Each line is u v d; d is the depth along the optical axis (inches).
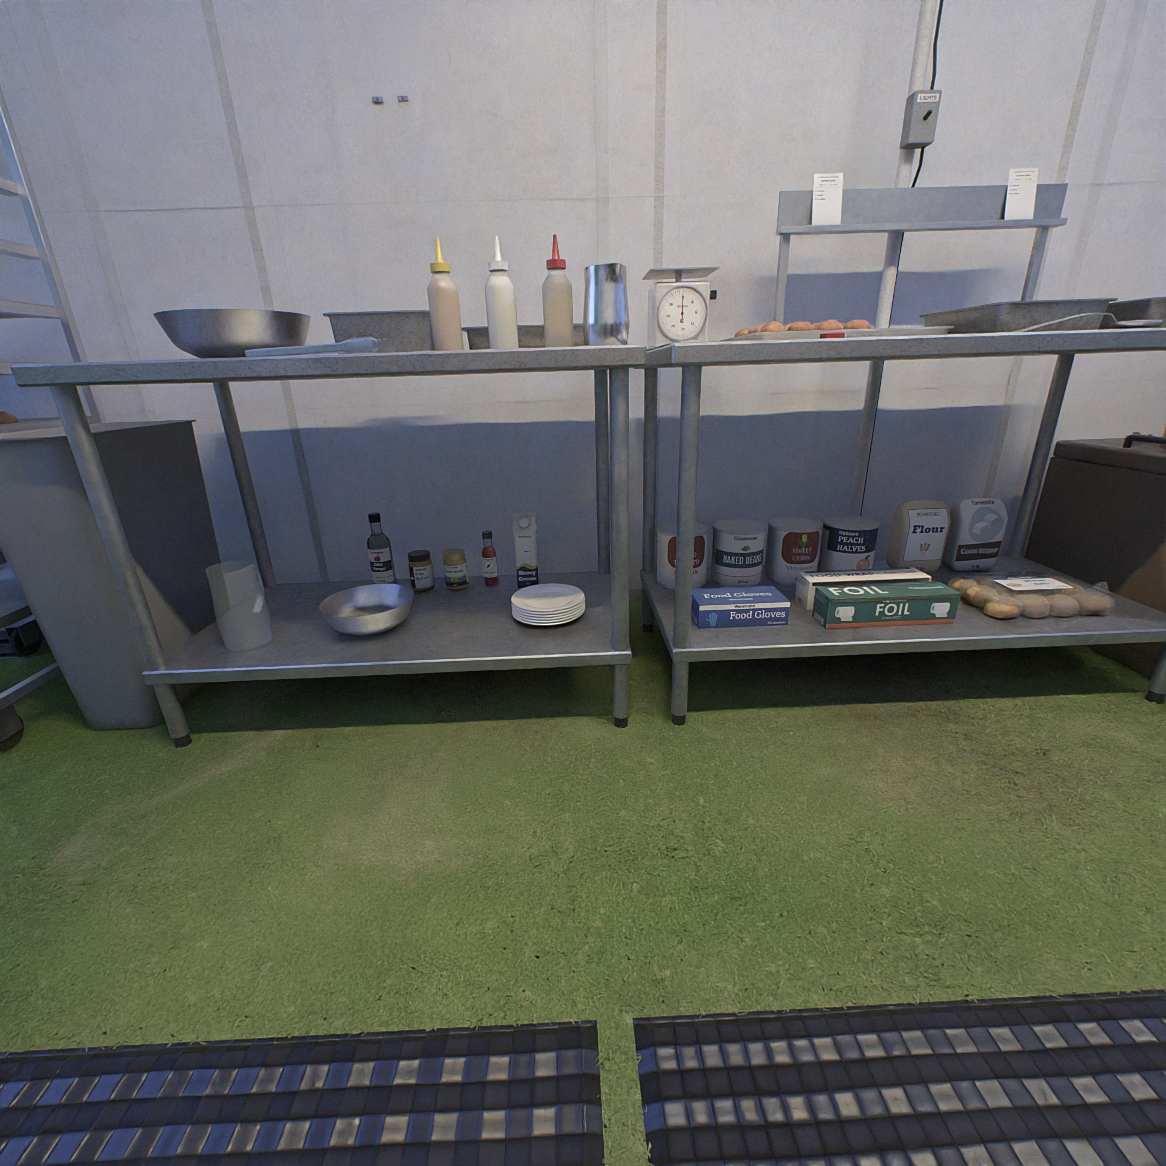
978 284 71.74
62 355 71.34
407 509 79.79
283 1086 28.36
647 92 63.57
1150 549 61.32
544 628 58.93
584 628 58.62
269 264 68.37
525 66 62.46
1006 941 34.53
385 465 77.49
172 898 39.36
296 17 60.37
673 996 32.16
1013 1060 28.43
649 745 53.86
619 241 68.69
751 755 51.99
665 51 62.32
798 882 39.01
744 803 46.27
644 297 70.98
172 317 49.51
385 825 45.22
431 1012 31.75
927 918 36.18
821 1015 30.77
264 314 51.05
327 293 69.85
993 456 79.49
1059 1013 30.40
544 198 66.99
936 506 68.80
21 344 70.80
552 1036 30.12
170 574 60.83
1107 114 65.76
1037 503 82.42
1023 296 65.44
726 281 70.72
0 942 36.63
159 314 50.02
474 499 79.40
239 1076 28.83
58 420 62.73
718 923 36.31
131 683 56.94
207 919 37.74
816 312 72.25
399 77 62.48
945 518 68.39
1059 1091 27.16
